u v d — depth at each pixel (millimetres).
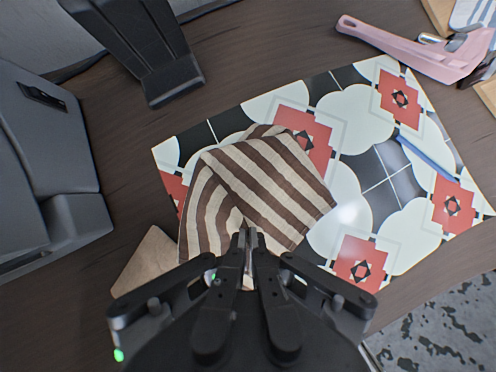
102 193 191
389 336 863
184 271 77
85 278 182
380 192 191
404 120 199
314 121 197
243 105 198
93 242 186
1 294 181
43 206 127
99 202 171
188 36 209
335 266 185
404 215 189
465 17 207
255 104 198
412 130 198
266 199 179
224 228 147
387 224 188
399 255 185
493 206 192
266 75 203
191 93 201
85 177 163
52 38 184
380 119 199
